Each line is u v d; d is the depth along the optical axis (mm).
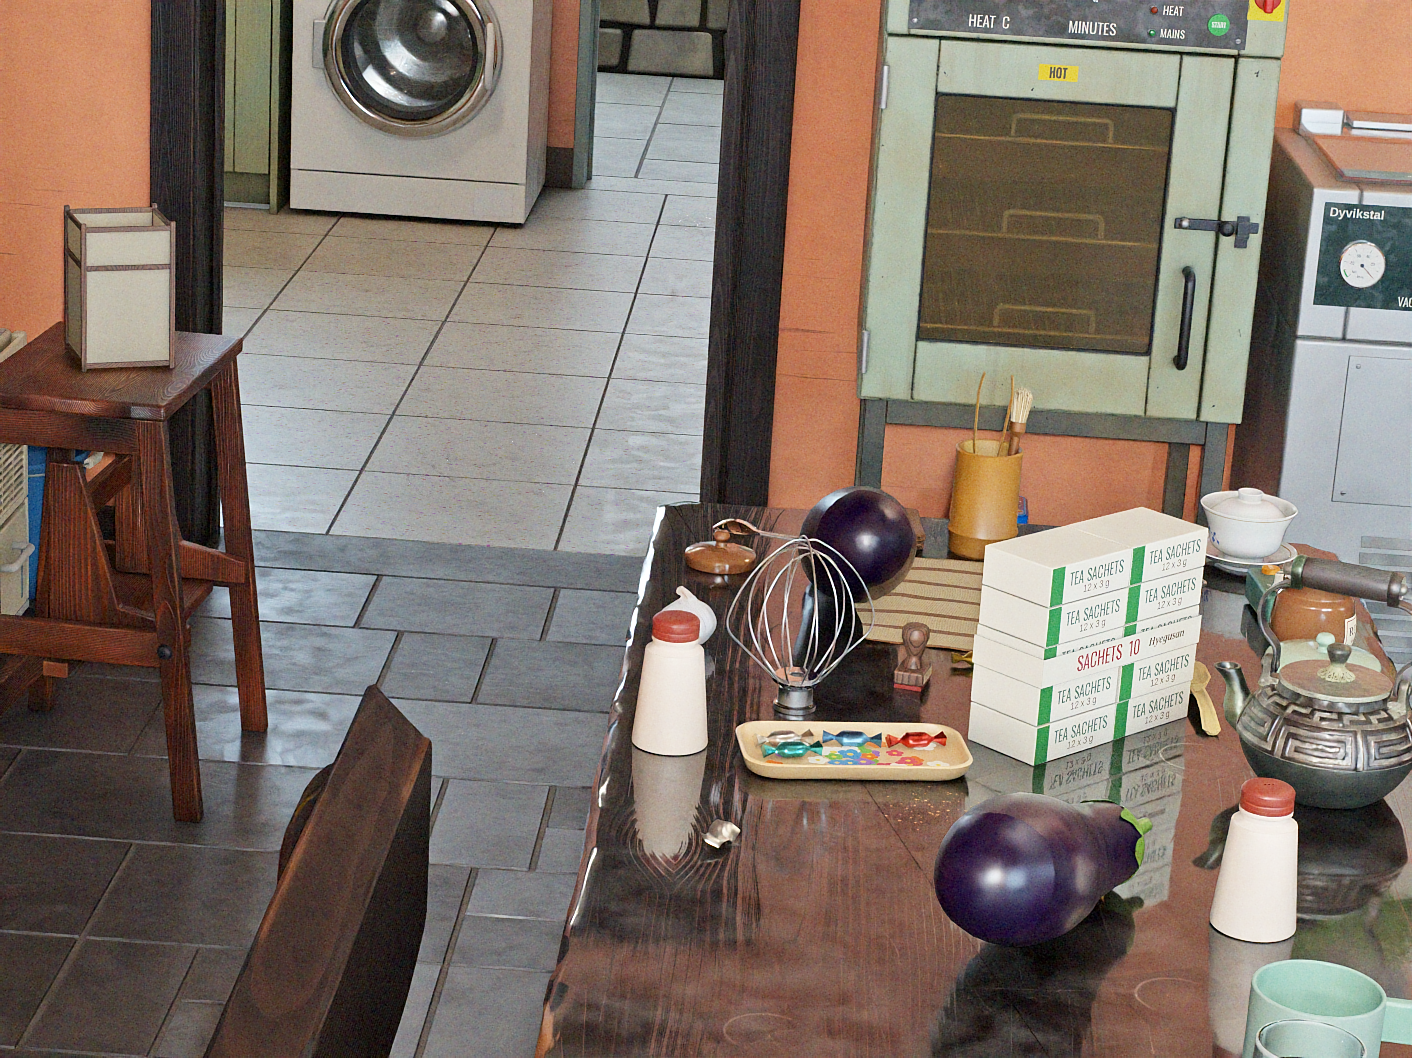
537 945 3879
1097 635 2543
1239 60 4341
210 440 5298
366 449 5937
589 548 5430
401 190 7906
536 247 7730
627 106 9767
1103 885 2184
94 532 4109
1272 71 4342
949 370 4491
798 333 5067
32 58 4996
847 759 2509
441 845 4158
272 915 1770
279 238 7661
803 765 2462
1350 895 2315
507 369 6573
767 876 2287
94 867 4027
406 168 7887
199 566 4420
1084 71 4355
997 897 2065
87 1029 3594
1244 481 4874
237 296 7059
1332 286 4443
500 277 7392
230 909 3928
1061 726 2541
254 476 5727
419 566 5281
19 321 5126
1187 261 4427
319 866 1866
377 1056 1980
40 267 5097
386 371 6501
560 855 4149
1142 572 2562
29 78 5006
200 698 4628
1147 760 2556
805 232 5018
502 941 3884
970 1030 2065
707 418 5330
